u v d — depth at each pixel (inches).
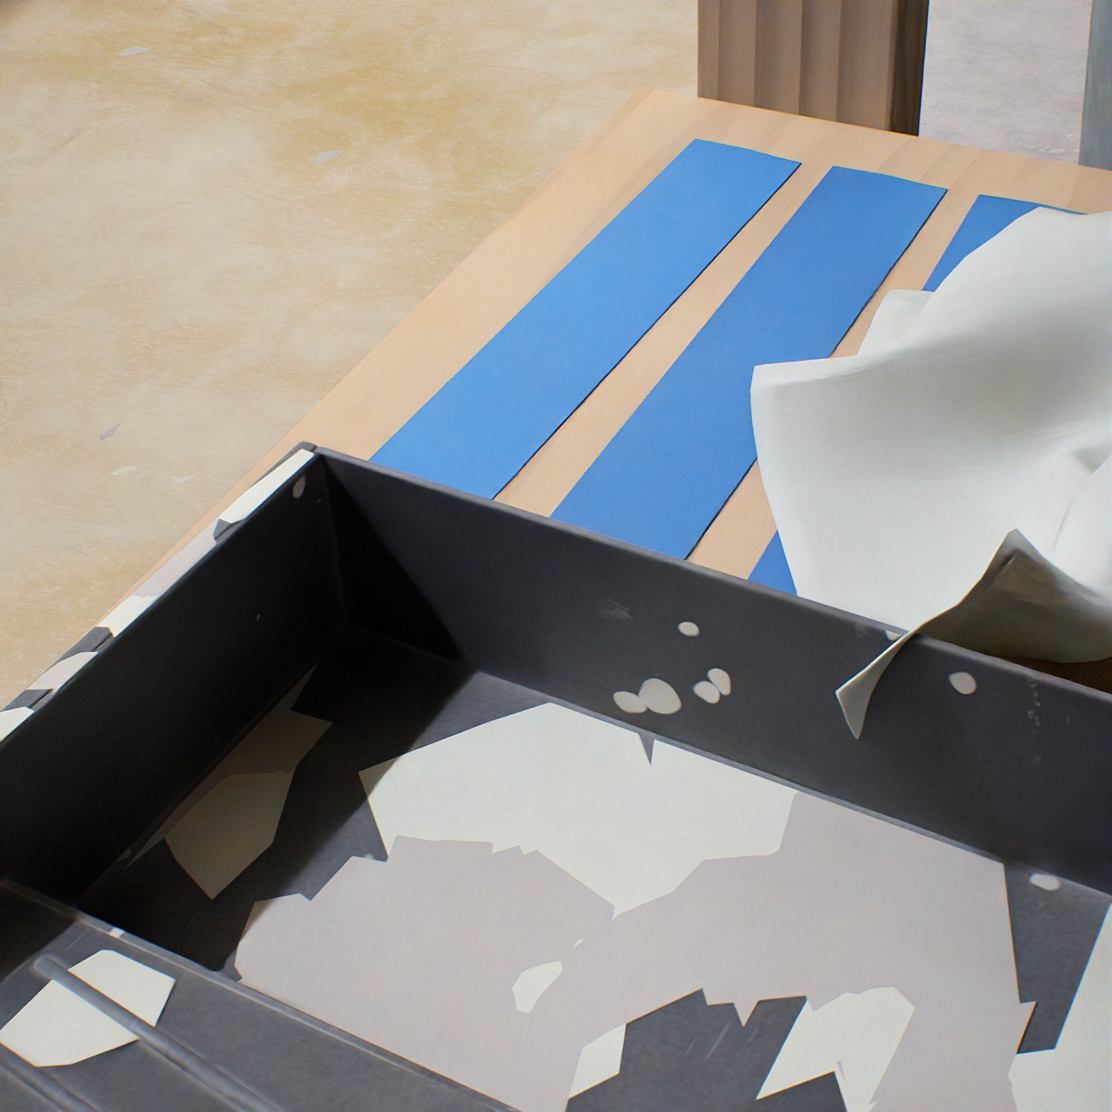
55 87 52.49
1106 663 23.12
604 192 32.08
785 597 20.17
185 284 44.64
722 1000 19.49
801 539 24.51
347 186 47.87
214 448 39.85
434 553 22.46
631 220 31.30
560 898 20.57
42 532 37.95
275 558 22.21
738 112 33.99
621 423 27.19
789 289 29.55
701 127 33.63
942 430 25.04
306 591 22.99
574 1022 19.36
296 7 55.70
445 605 22.89
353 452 26.94
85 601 36.33
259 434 40.13
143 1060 17.73
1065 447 25.09
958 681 19.63
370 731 22.61
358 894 20.73
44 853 20.08
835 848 20.93
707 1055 19.02
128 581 36.69
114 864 21.22
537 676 22.80
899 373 24.82
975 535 24.59
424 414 27.50
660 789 21.70
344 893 20.75
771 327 28.79
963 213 31.08
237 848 21.30
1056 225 25.73
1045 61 51.43
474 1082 18.87
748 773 21.83
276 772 22.15
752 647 20.79
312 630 23.37
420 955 20.07
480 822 21.43
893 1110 18.44
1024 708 19.41
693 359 28.25
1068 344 24.84
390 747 22.40
